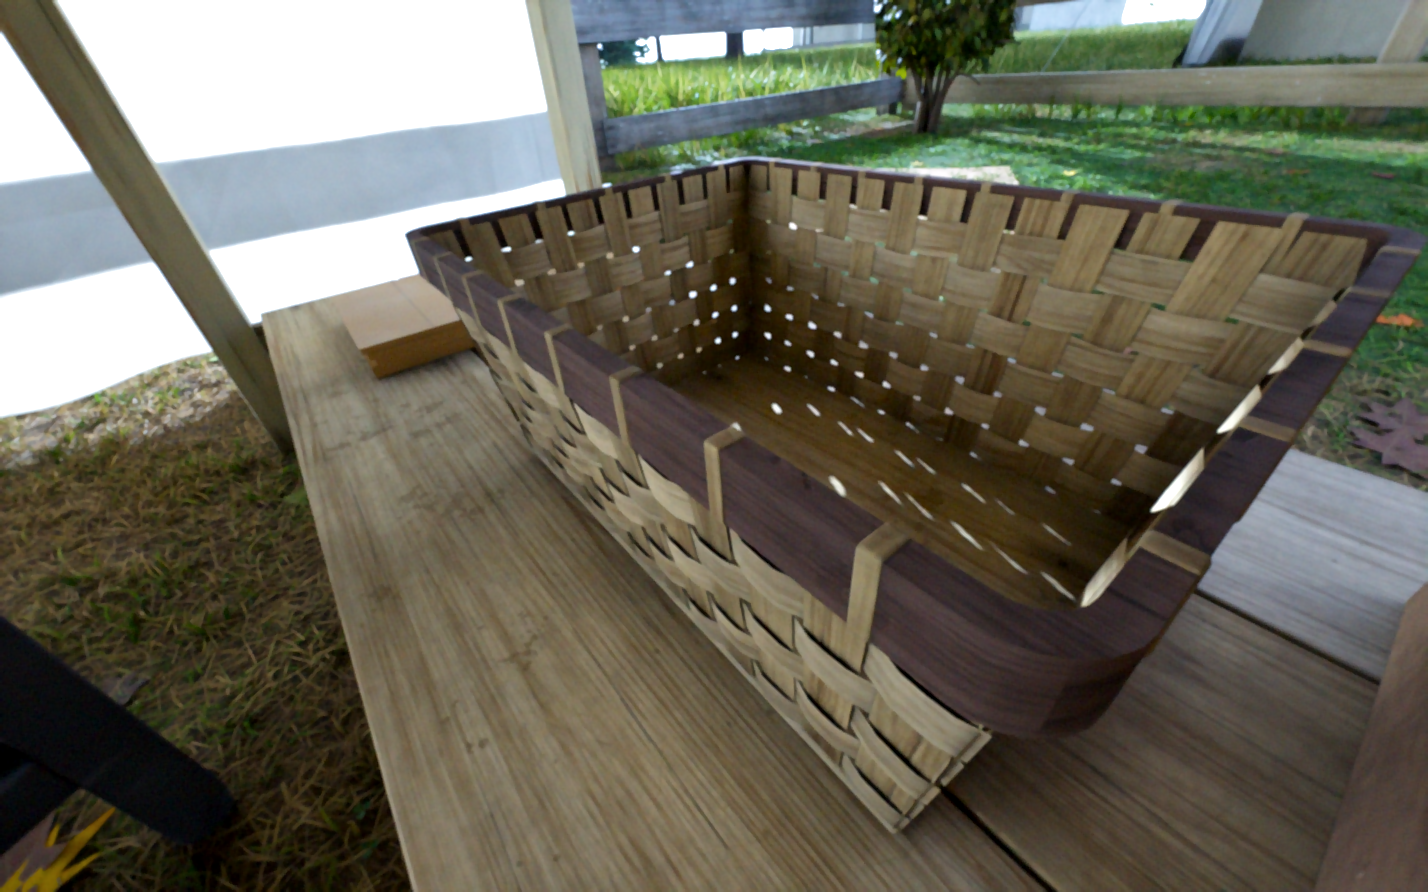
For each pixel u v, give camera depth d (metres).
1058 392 0.304
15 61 0.757
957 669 0.086
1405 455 0.614
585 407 0.178
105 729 0.323
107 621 0.545
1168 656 0.240
